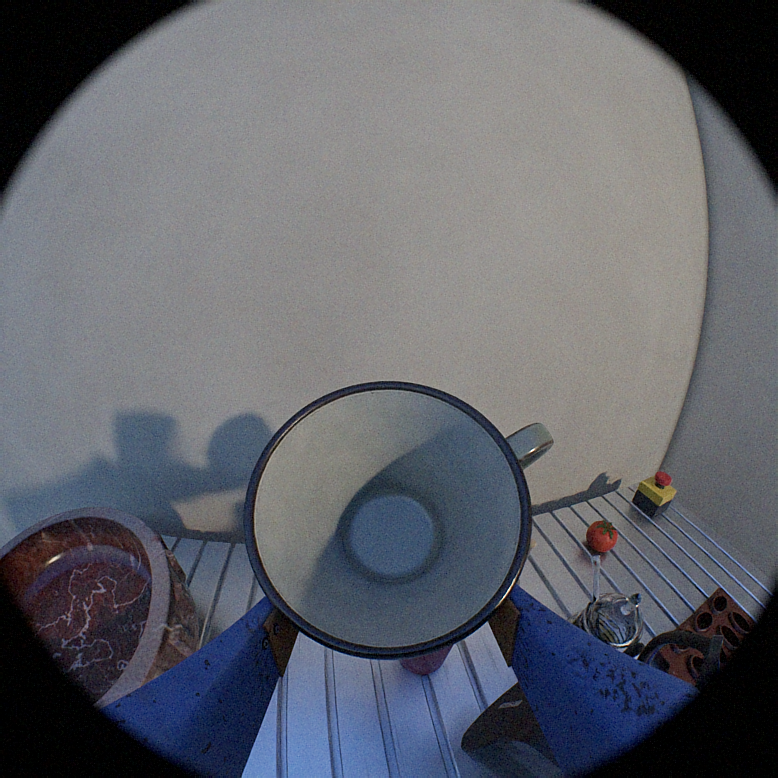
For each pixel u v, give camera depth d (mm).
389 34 209
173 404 338
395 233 324
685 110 273
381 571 136
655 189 351
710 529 313
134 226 247
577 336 422
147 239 259
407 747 130
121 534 224
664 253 404
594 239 369
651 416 550
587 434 506
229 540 433
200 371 333
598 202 347
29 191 152
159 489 375
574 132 298
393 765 115
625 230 372
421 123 275
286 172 273
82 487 341
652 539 345
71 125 140
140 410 329
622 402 502
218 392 347
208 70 185
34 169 140
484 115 279
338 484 128
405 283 348
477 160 304
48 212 184
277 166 268
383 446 124
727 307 408
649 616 213
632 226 372
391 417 111
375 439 120
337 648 54
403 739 139
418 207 317
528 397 441
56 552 166
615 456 560
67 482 329
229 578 308
